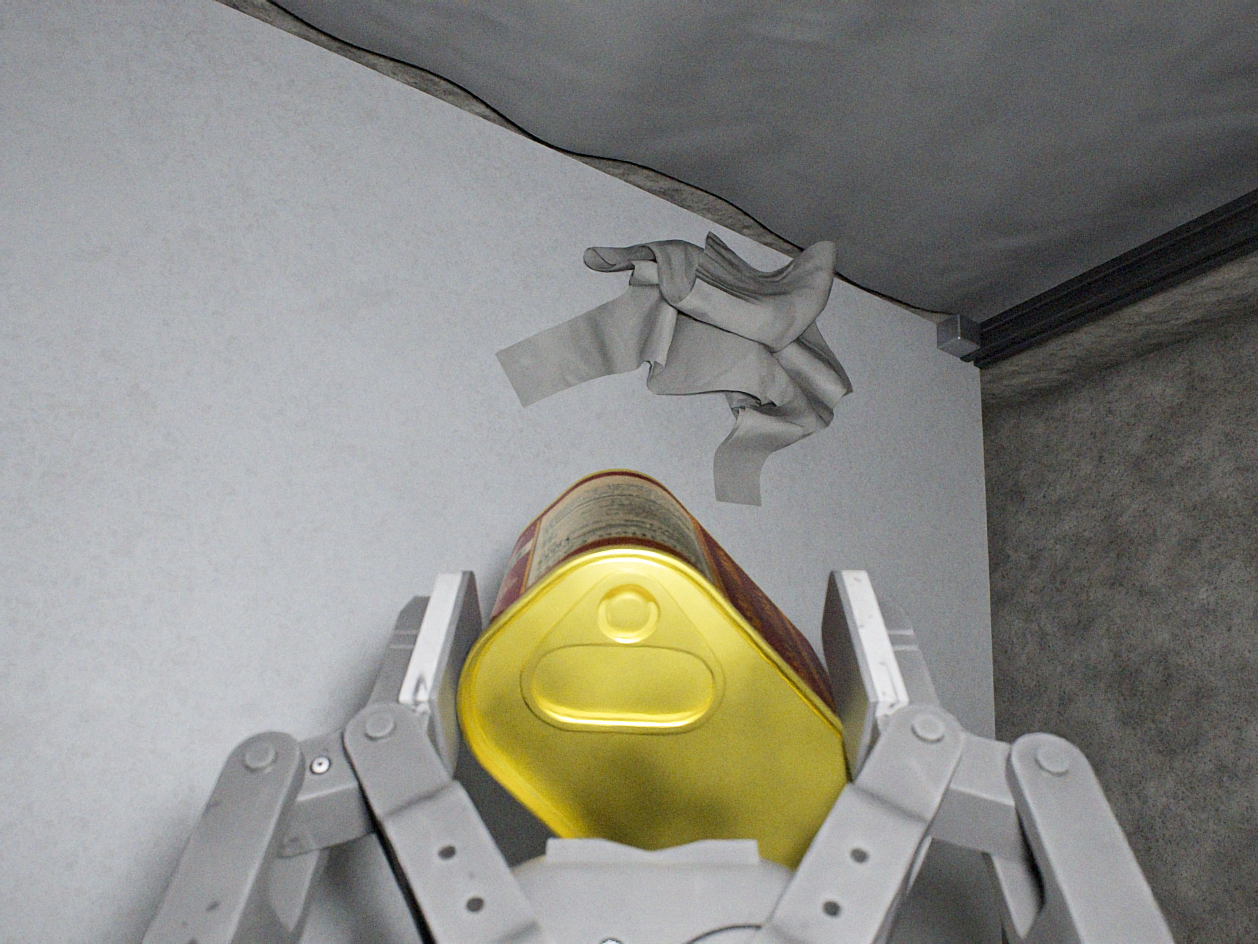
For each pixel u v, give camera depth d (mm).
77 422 428
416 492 505
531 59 561
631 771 168
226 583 442
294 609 455
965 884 631
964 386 786
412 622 169
